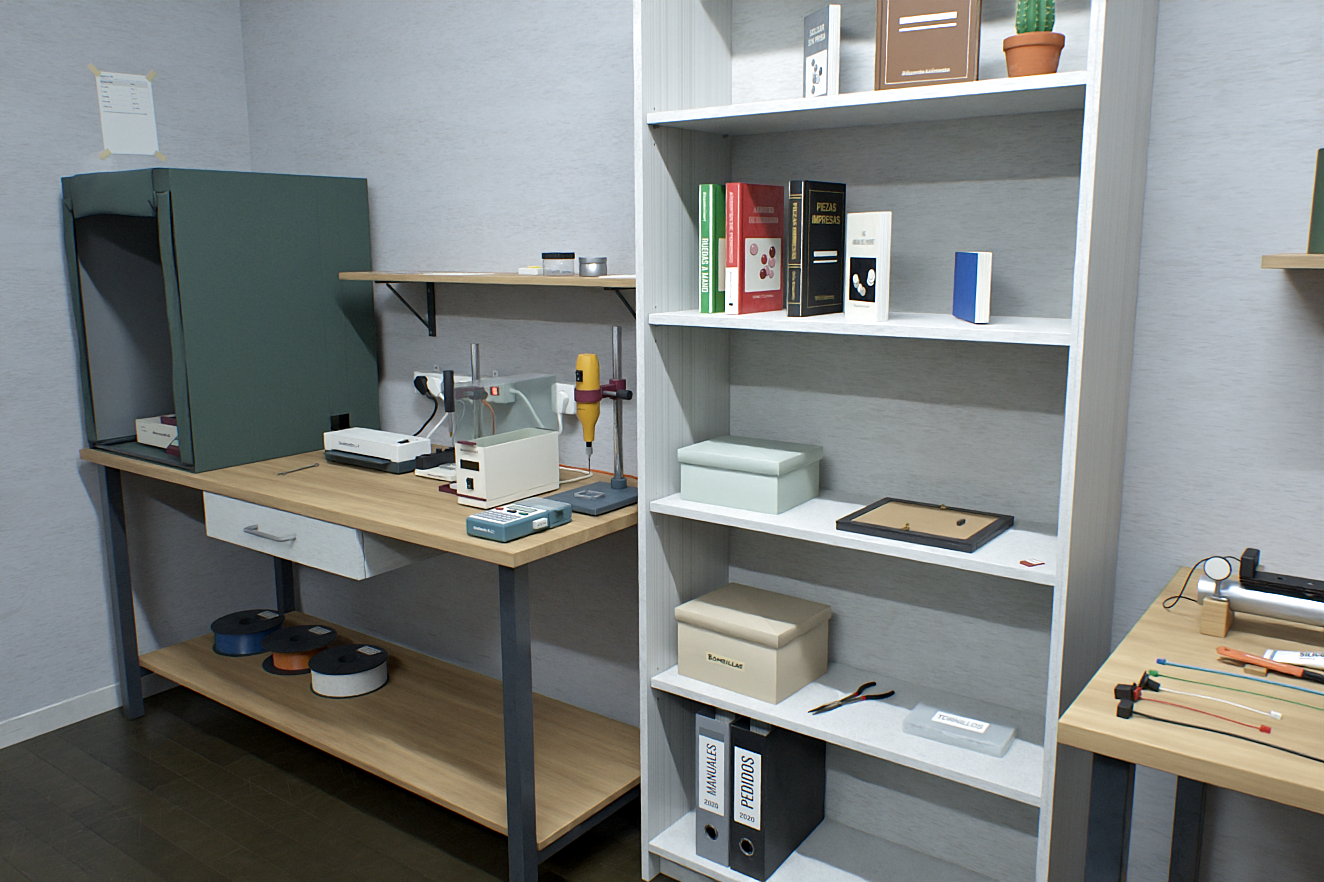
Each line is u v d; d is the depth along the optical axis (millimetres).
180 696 3015
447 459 2441
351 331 2756
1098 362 1544
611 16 2248
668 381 2008
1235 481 1654
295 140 2971
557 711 2545
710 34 2004
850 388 2021
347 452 2535
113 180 2432
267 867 2186
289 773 2574
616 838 2285
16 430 2669
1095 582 1668
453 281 2368
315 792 2484
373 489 2281
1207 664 1318
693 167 2003
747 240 1895
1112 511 1713
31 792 2492
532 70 2404
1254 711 1186
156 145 2881
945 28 1590
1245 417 1632
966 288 1702
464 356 2681
